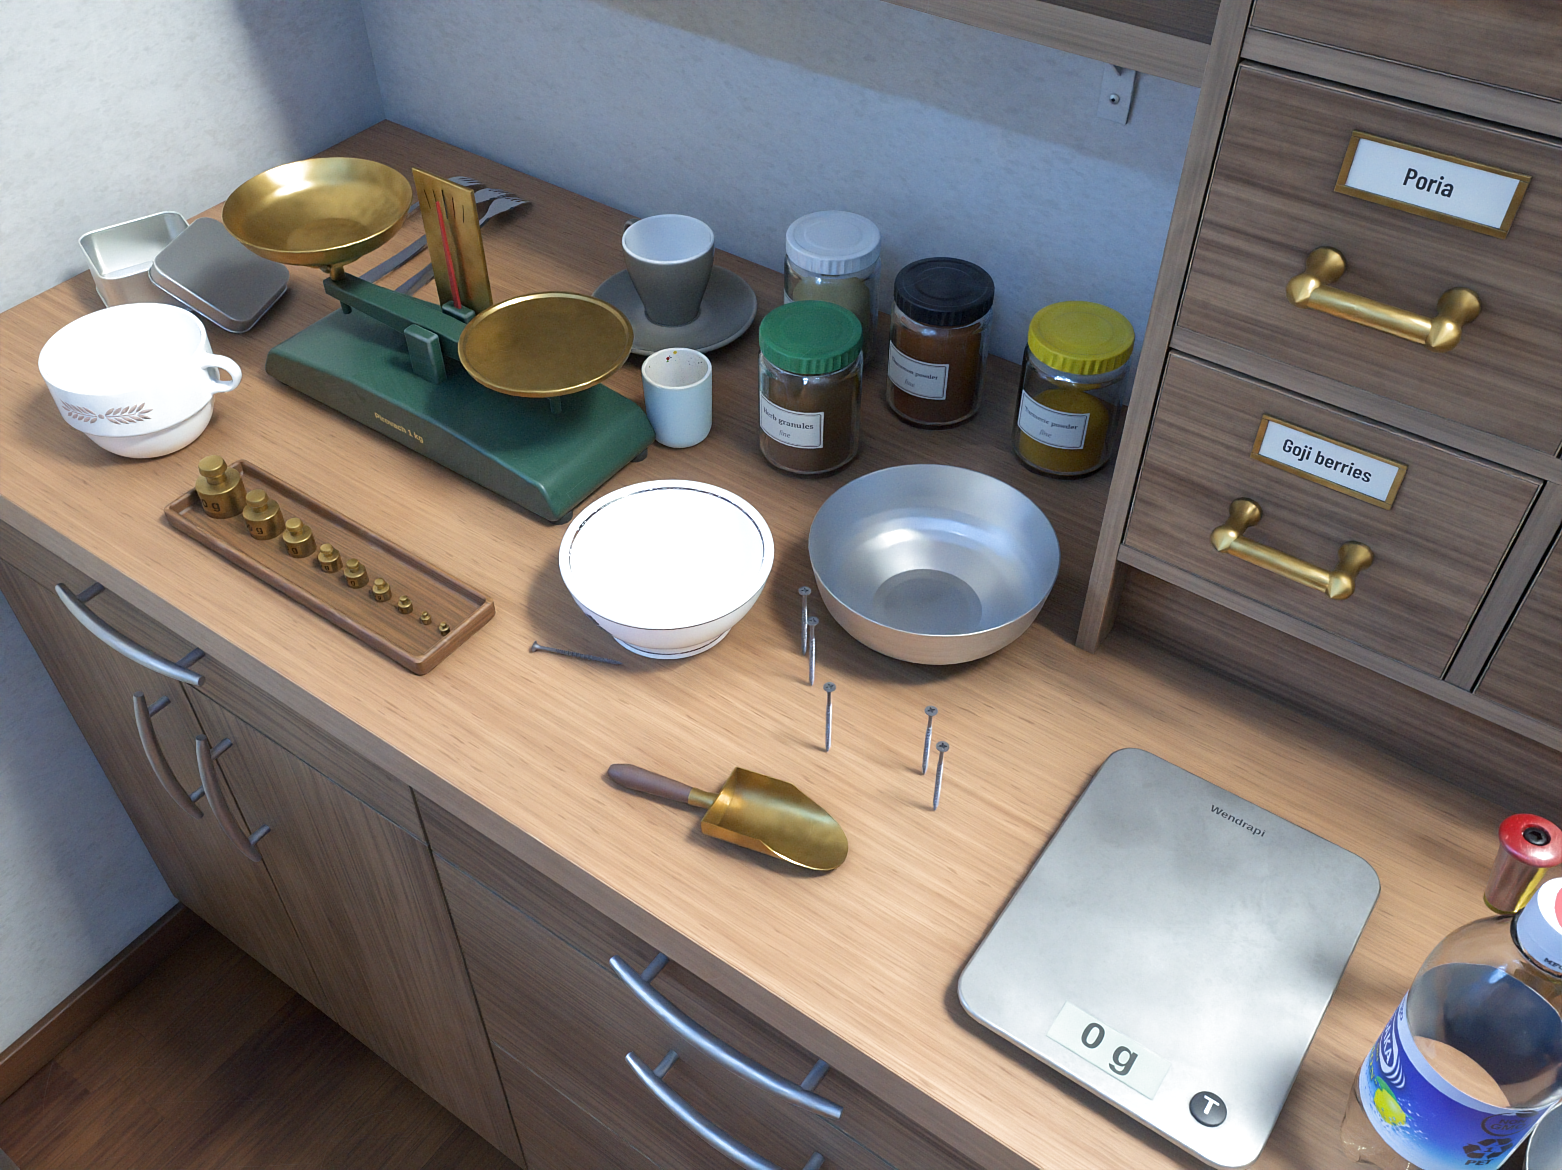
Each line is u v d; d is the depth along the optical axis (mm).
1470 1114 612
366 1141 1620
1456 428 701
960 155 1120
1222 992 750
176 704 1236
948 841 840
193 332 1103
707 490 980
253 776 1227
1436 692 802
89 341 1101
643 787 855
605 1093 1164
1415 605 774
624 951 950
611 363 987
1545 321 643
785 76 1177
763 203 1276
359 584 986
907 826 848
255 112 1395
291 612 979
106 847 1640
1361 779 874
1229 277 723
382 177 1120
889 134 1149
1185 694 924
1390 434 722
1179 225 722
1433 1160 647
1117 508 859
